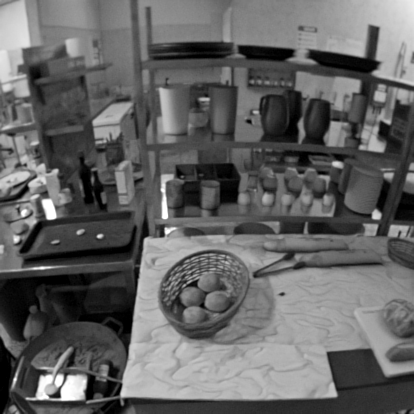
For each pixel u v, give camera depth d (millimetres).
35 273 1302
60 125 1624
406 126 1141
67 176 1996
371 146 1265
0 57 4153
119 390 1331
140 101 1051
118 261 1306
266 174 1705
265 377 910
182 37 4716
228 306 1101
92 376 1357
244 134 1271
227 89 1109
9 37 4225
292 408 960
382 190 1728
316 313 1106
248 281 1068
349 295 1173
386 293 1184
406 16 2350
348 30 2560
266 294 1174
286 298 1160
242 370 927
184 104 1177
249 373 920
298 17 2500
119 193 1617
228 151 3642
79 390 1301
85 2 3493
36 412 1216
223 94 1129
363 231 1592
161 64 962
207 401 888
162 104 1184
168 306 1090
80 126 1572
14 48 4401
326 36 2631
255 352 976
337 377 918
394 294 1180
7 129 1512
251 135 1262
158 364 945
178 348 988
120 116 3539
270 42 2708
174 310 1103
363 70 1159
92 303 1833
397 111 1291
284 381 902
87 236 1447
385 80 993
